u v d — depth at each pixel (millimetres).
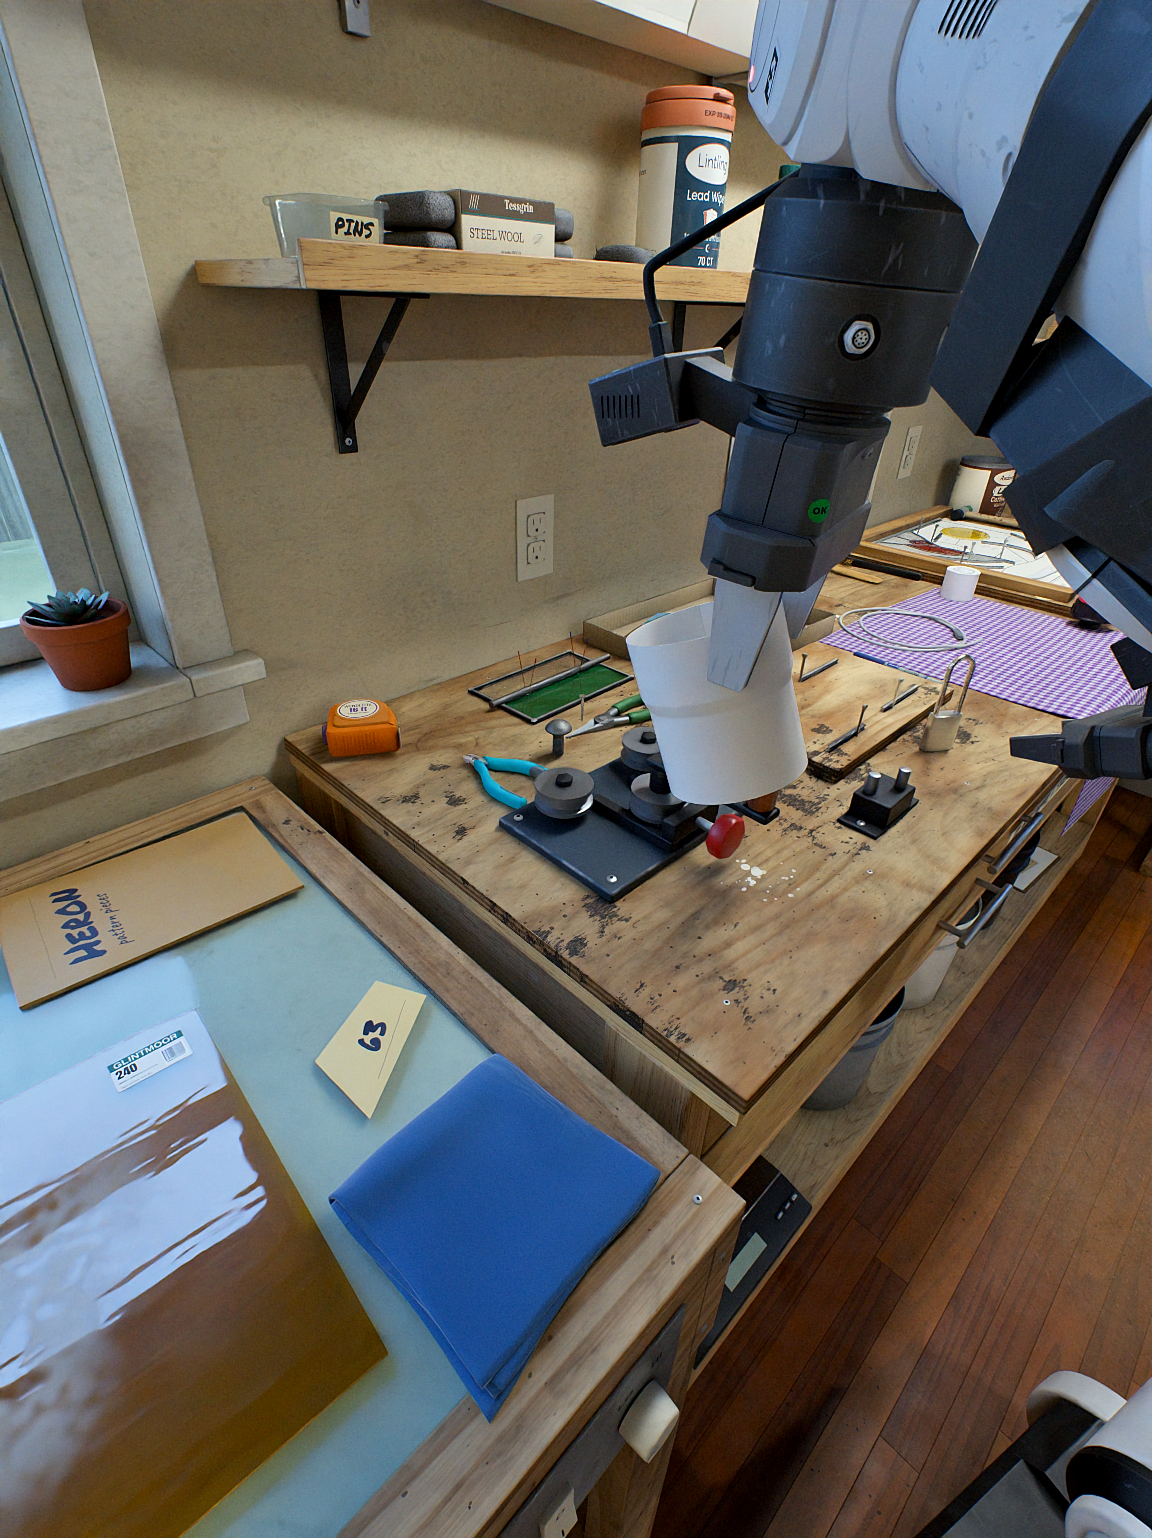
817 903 685
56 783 750
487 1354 398
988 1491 871
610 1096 536
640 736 840
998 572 1440
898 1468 1032
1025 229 142
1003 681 1104
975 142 165
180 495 725
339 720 865
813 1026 569
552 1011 700
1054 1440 905
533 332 944
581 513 1126
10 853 759
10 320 682
